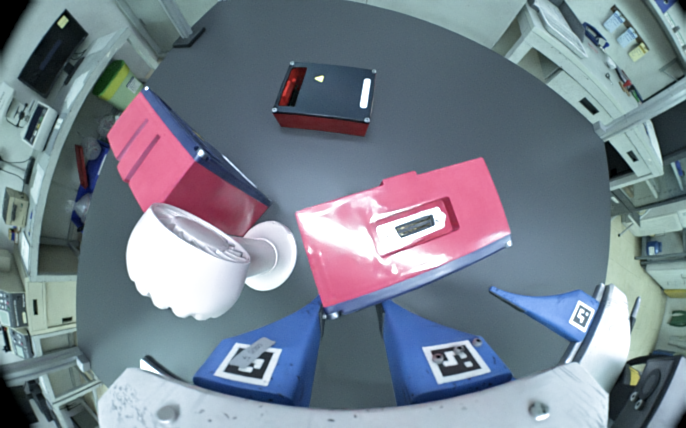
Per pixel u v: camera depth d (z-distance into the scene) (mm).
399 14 344
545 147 314
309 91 252
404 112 300
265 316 246
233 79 297
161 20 747
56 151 393
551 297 118
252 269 173
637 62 333
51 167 383
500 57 345
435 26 345
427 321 88
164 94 288
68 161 702
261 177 273
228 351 61
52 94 375
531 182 298
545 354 253
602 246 293
